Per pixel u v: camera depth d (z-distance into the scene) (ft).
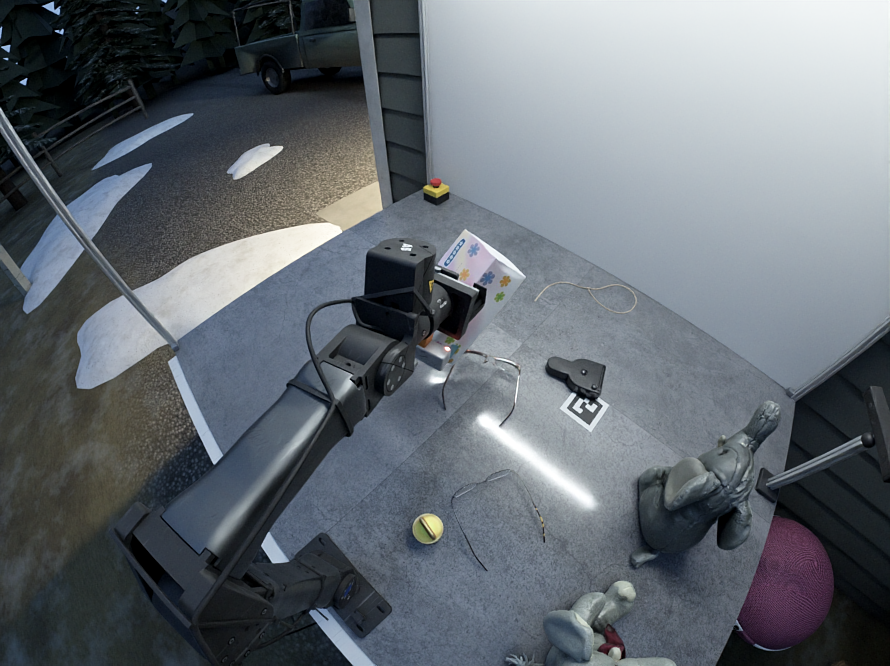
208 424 2.182
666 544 1.430
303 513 1.826
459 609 1.494
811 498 2.519
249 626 0.559
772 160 1.468
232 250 7.229
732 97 1.436
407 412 2.248
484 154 3.251
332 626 1.436
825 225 1.391
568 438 2.086
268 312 2.856
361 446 2.102
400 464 2.026
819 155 1.220
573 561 1.614
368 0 2.911
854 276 1.361
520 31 2.118
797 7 0.848
